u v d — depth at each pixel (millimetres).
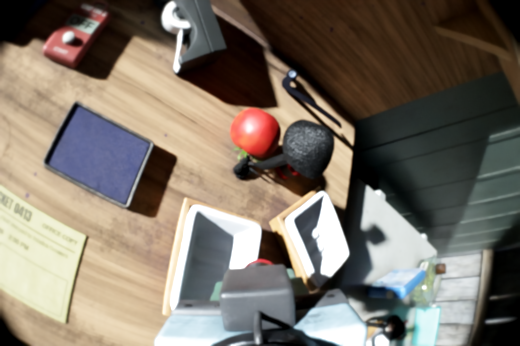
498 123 412
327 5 337
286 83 430
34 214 192
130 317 236
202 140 333
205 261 280
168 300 234
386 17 318
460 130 495
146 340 239
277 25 401
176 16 299
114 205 253
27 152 195
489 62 284
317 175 275
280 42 434
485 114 416
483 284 1007
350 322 101
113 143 252
